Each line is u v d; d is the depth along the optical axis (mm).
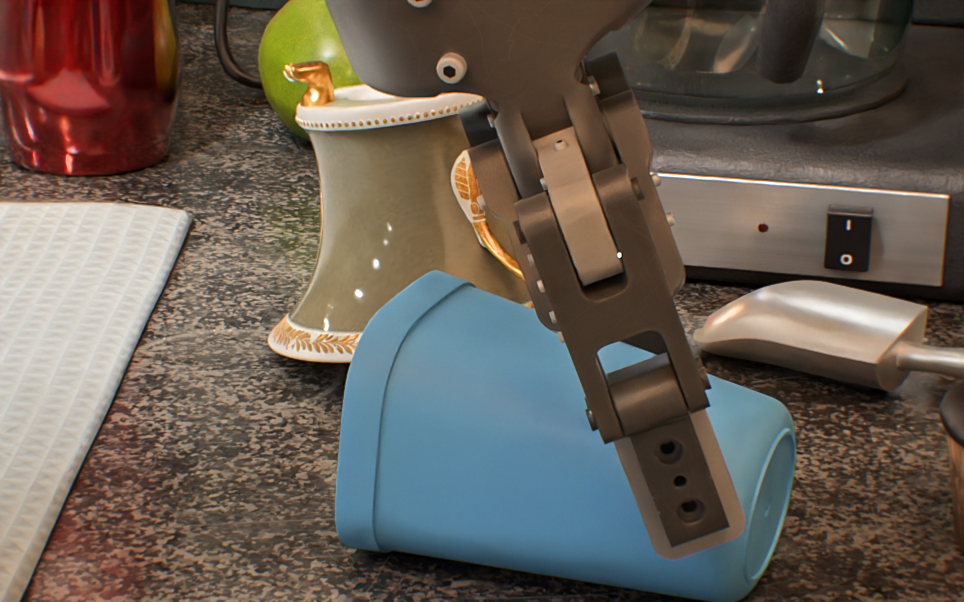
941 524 667
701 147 821
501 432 606
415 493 618
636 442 567
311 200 905
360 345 615
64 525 656
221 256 849
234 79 1031
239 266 840
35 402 721
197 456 698
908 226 806
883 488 687
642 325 535
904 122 851
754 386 752
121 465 691
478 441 608
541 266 526
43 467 682
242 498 673
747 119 842
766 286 832
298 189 917
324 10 941
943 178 804
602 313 532
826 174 809
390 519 623
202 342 776
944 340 790
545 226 523
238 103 1017
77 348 760
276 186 919
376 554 644
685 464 571
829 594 628
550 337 624
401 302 628
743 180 812
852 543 655
